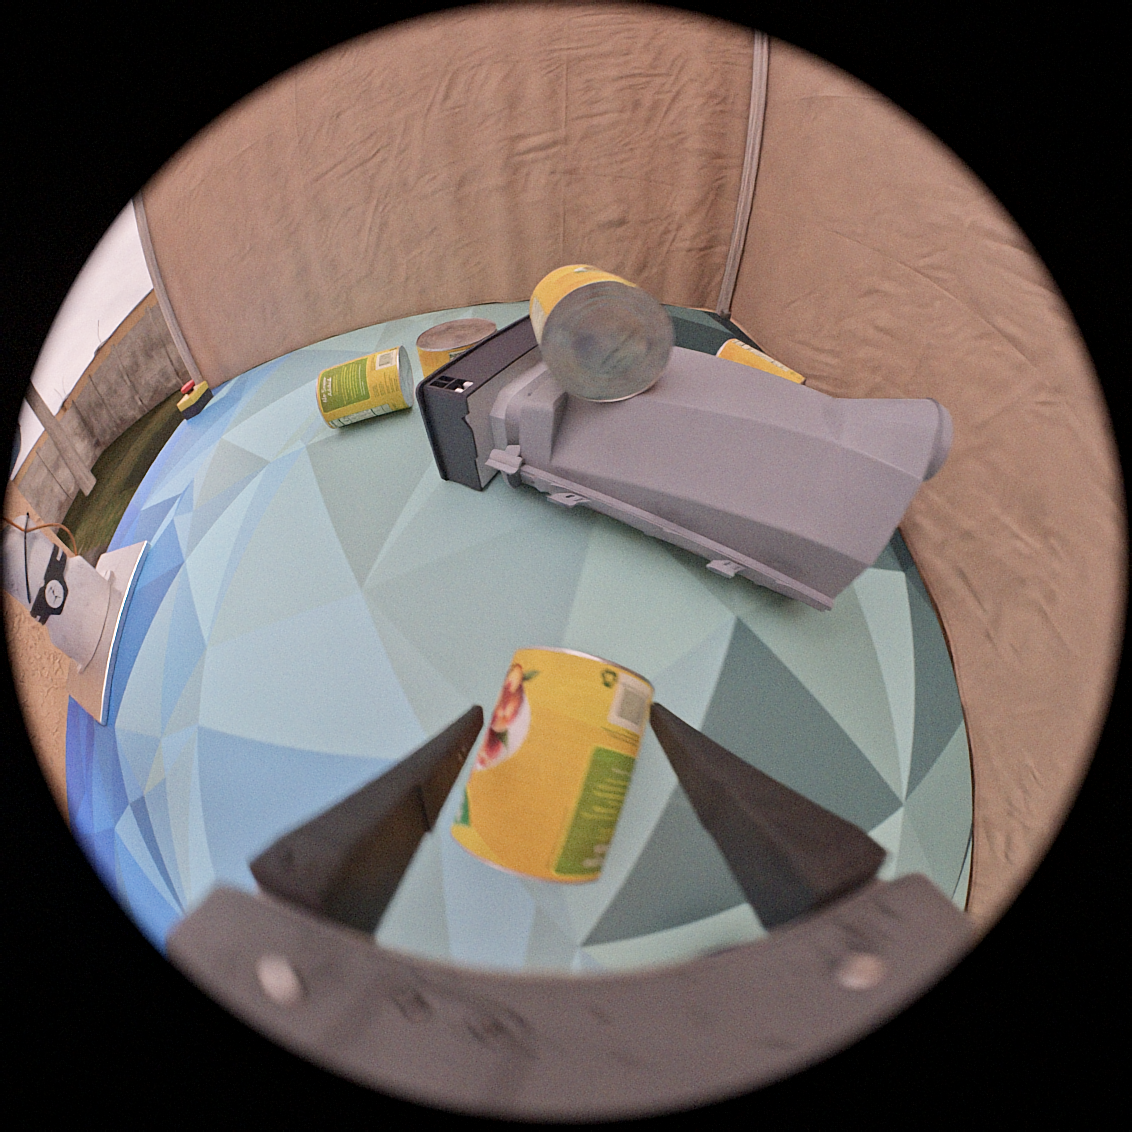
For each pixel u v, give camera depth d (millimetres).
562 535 280
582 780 127
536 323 189
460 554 270
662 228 456
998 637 148
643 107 219
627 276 549
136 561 239
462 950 118
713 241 469
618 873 155
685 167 329
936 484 235
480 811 123
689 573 264
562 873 106
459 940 122
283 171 191
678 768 108
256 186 185
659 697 215
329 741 189
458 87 160
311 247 370
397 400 339
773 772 183
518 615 245
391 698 210
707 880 147
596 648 233
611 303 156
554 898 145
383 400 332
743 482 189
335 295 480
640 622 243
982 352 119
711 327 546
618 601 251
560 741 134
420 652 228
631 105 217
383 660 223
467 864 155
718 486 196
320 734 190
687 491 206
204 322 378
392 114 178
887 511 143
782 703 209
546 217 434
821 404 179
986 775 117
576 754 132
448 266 495
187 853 97
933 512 243
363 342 512
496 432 270
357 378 308
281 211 268
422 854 156
